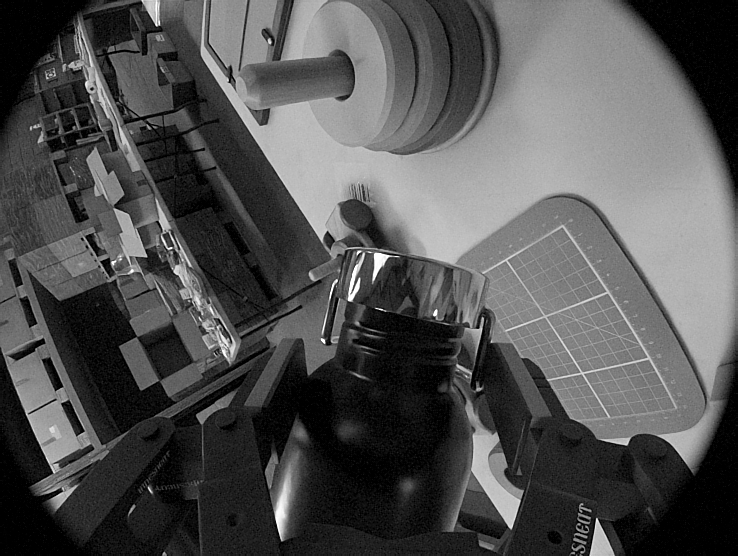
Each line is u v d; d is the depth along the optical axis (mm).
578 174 185
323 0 268
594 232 189
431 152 245
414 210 297
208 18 407
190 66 2661
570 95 170
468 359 317
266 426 90
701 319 160
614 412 222
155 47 2670
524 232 224
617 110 155
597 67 153
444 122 201
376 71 169
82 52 2725
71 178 5119
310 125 360
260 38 344
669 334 175
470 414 320
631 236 176
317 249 2287
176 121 3570
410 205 299
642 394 201
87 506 57
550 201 202
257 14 329
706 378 166
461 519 2367
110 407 4230
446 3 167
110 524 56
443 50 172
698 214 145
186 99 2800
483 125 217
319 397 112
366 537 56
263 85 154
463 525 2385
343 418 103
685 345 172
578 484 60
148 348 2917
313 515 99
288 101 170
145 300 3088
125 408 4302
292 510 104
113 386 4341
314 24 186
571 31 154
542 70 175
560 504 52
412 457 97
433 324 109
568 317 224
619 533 64
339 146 338
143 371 2523
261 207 2715
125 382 4422
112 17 2785
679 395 181
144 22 2745
